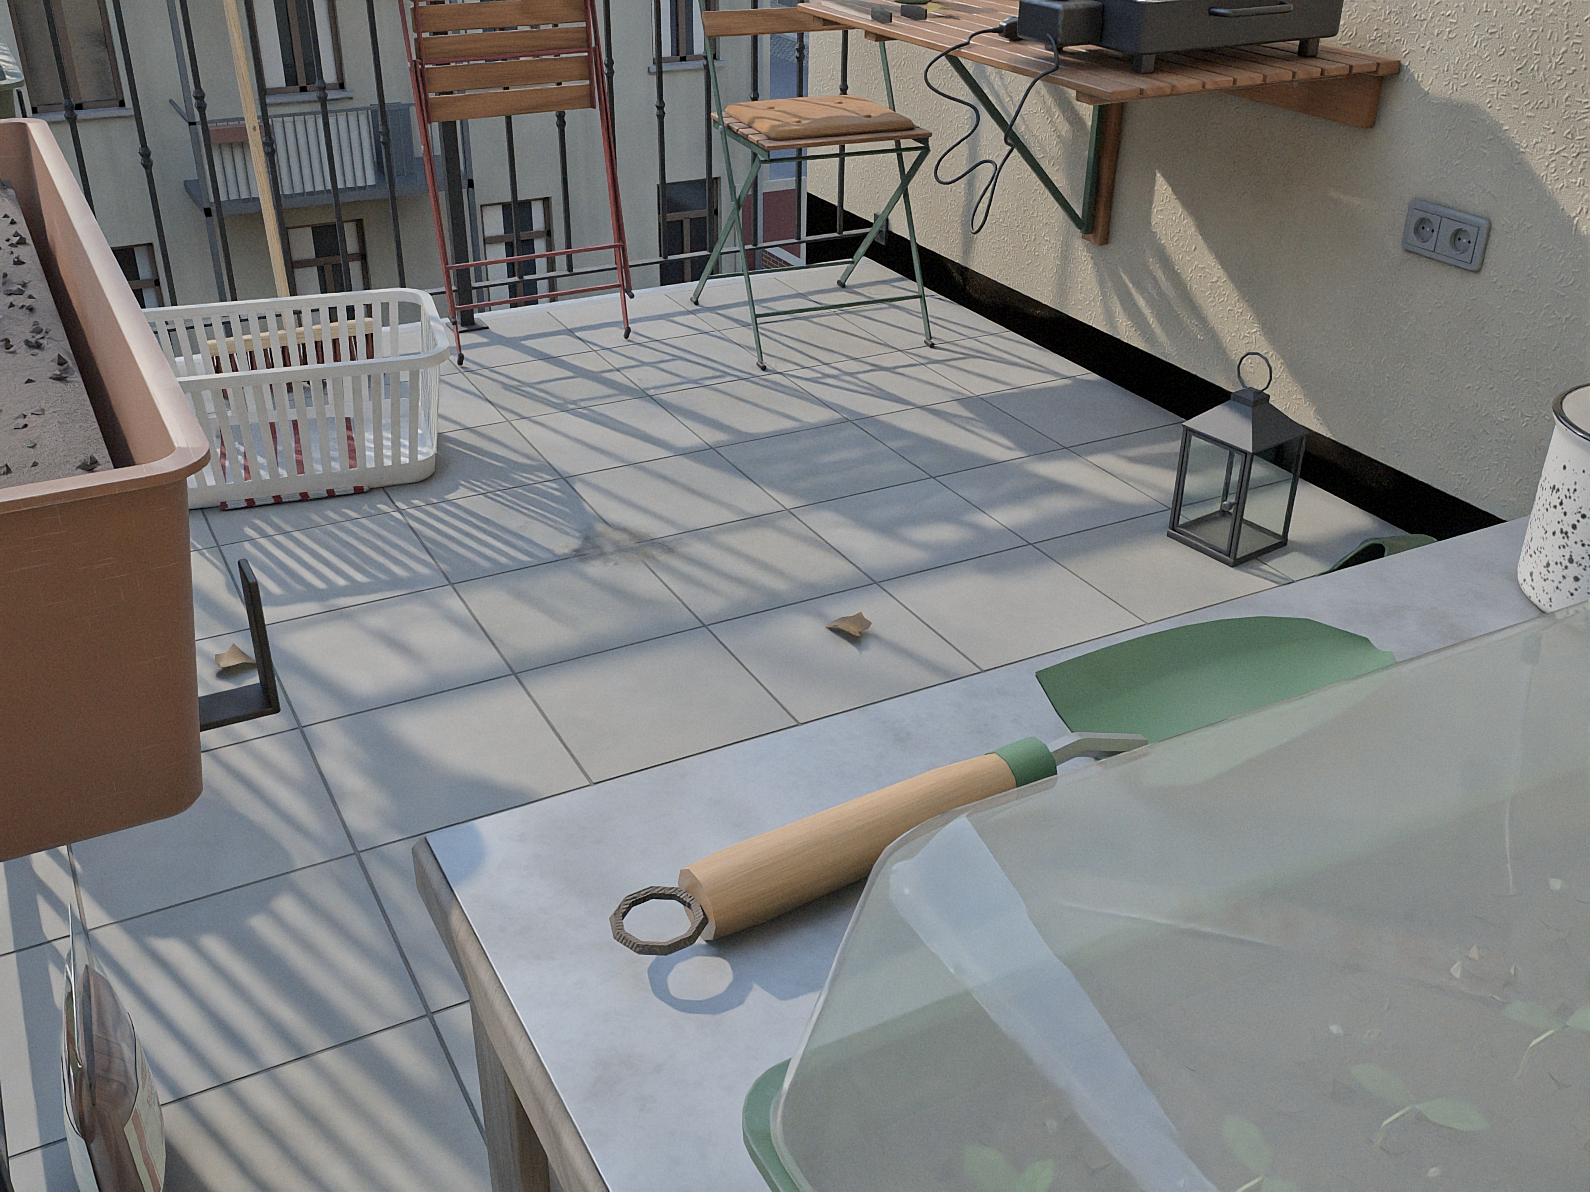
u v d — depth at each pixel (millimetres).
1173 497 2542
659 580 2426
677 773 505
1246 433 2402
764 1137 297
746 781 501
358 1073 1518
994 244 3479
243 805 1900
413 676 2167
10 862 1800
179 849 1824
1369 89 2444
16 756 531
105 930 1698
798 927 439
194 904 1737
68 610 512
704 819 483
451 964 1655
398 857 1813
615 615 2326
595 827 479
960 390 3162
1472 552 651
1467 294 2394
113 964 1651
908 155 3713
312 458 2643
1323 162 2589
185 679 549
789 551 2517
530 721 2070
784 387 3168
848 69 3871
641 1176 362
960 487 2744
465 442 2901
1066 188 3207
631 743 2026
